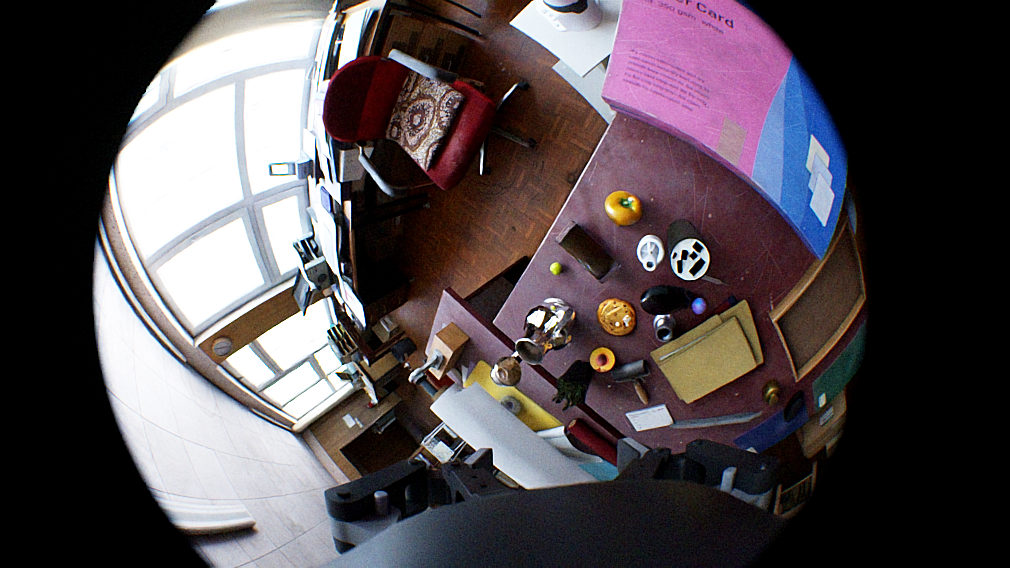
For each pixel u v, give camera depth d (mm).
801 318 189
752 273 287
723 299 356
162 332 698
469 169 1519
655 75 176
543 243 606
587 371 641
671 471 59
